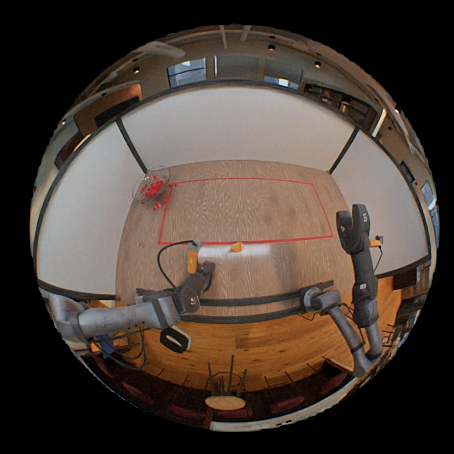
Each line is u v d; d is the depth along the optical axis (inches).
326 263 19.82
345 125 13.99
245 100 15.18
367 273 5.95
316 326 38.17
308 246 21.40
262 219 23.64
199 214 23.92
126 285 16.94
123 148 17.29
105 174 14.04
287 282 18.73
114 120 9.14
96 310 2.13
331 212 25.01
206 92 12.77
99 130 6.73
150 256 20.06
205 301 16.39
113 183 17.33
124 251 20.01
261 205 24.98
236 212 24.18
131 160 22.00
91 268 10.55
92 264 11.06
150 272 18.77
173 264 19.74
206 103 15.36
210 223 23.14
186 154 28.01
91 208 11.61
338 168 27.35
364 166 16.21
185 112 16.52
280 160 31.17
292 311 15.48
